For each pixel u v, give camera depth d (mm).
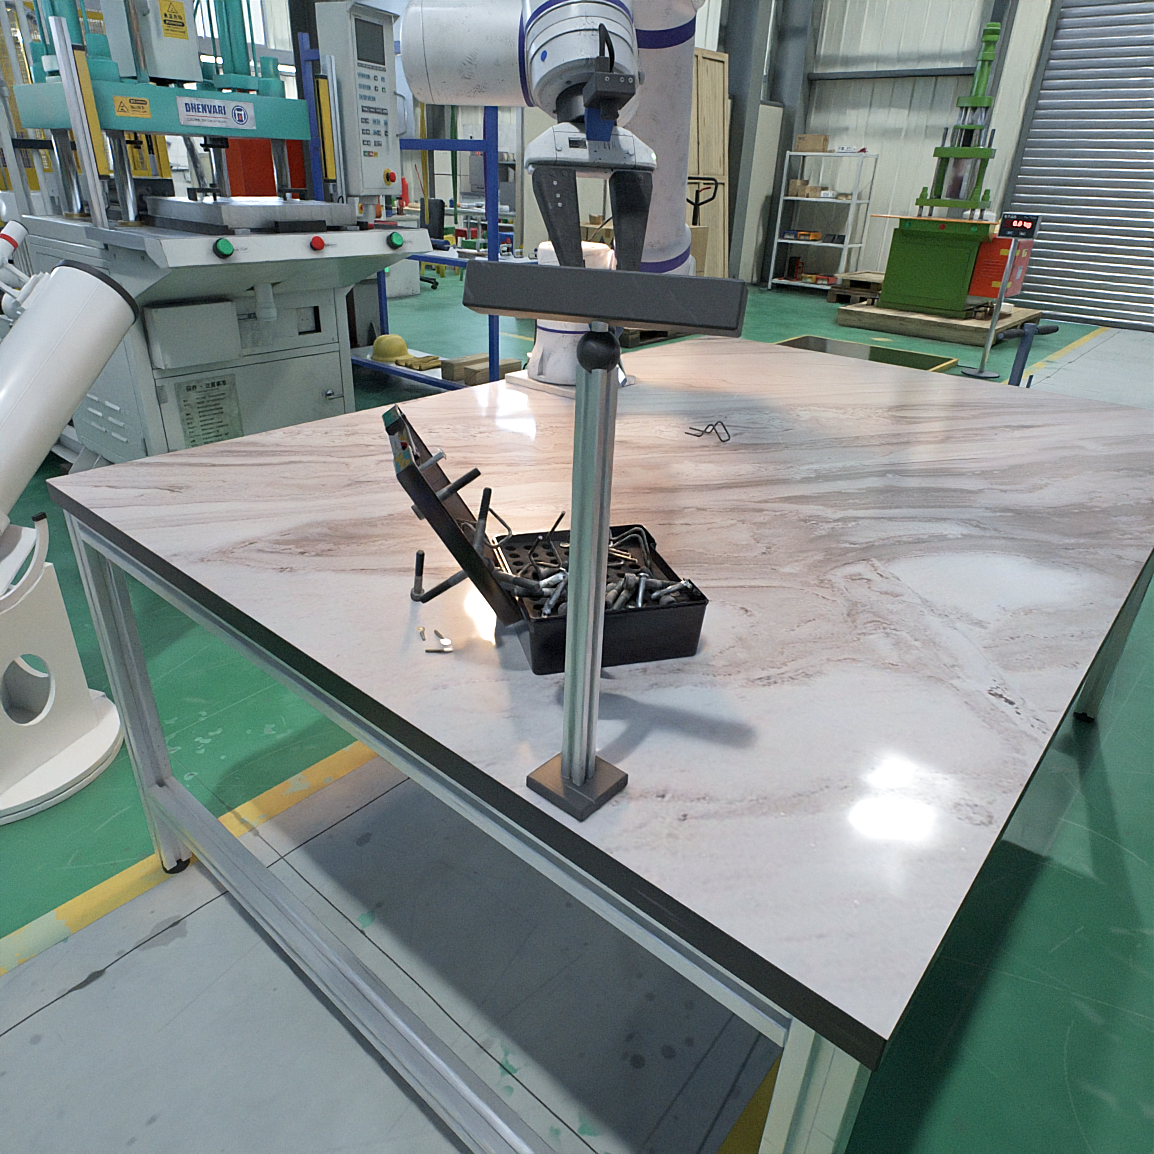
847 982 504
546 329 1773
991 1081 1255
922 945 530
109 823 1671
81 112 2206
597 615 579
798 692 785
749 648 855
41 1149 1123
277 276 2539
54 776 1734
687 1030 1312
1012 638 893
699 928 550
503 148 12480
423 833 1677
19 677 1889
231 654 2252
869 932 538
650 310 464
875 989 500
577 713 609
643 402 1745
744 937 531
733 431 1572
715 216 8598
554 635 775
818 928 539
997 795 663
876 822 630
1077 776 1911
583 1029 1307
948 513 1223
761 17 8161
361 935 1451
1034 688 805
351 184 2903
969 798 658
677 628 812
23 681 1891
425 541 1067
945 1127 1191
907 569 1042
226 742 1914
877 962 517
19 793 1684
